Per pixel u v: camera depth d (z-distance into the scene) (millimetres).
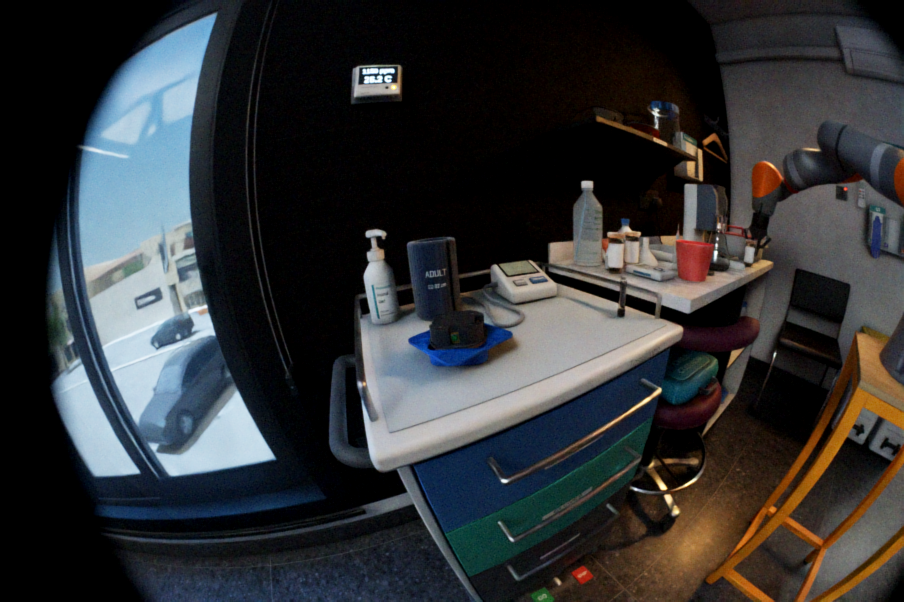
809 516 548
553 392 299
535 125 711
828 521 465
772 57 777
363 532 786
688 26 912
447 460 255
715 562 583
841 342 1001
